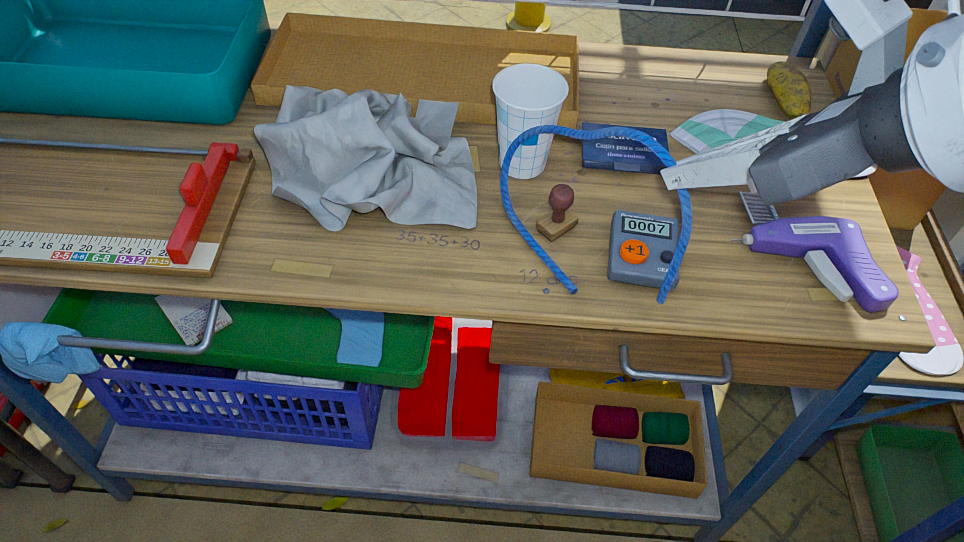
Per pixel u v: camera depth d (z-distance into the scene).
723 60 0.945
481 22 2.280
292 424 1.119
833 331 0.666
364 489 1.125
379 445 1.168
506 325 0.724
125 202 0.726
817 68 0.940
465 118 0.839
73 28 0.938
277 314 1.086
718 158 0.491
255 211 0.740
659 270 0.678
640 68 0.927
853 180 0.801
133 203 0.725
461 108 0.828
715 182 0.508
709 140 0.829
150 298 1.097
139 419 1.152
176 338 1.052
